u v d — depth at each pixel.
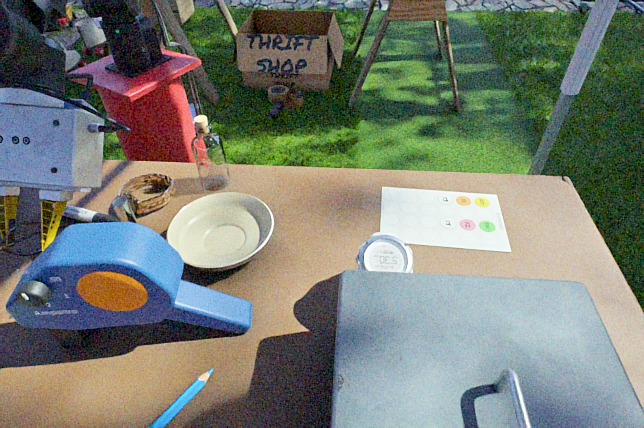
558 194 0.549
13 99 0.430
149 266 0.328
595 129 1.941
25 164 0.437
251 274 0.459
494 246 0.482
